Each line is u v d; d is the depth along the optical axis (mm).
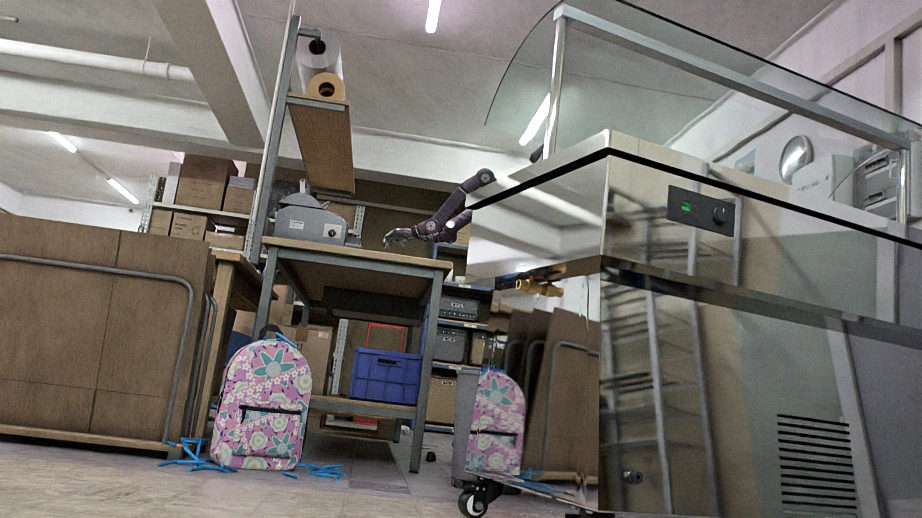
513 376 1887
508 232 1932
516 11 4491
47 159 9233
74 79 6461
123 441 2382
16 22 5385
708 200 1684
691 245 1649
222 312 3016
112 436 2461
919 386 2038
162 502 1644
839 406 1873
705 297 1754
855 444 1866
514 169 6875
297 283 3942
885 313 1912
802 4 4066
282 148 6641
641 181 1608
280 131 3103
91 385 2467
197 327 2512
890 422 1947
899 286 1950
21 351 2449
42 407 2449
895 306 1933
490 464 1908
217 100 5582
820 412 1837
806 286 1795
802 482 1752
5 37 5763
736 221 1719
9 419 2437
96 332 2475
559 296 1761
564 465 1613
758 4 4116
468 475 2600
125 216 11265
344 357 7286
